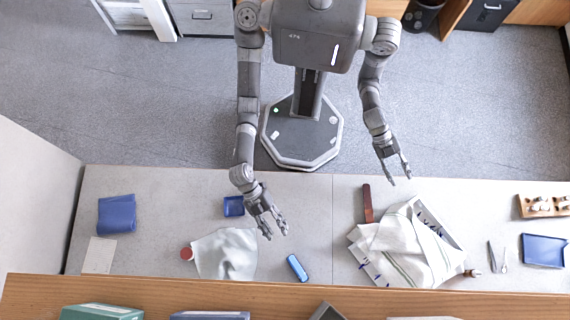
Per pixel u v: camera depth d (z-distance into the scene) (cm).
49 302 68.9
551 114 251.1
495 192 143.8
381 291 69.2
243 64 127.2
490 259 136.3
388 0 227.7
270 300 68.8
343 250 137.6
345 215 141.5
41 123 251.2
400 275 129.5
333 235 139.3
